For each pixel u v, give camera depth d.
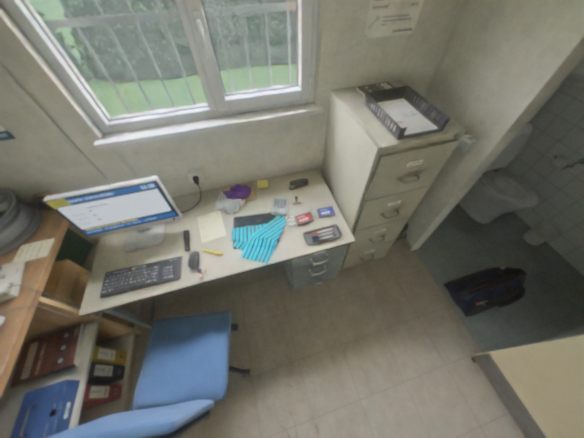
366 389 1.529
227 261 1.295
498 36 1.082
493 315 1.810
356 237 1.585
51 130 1.090
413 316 1.807
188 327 1.340
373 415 1.449
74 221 1.169
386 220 1.517
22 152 1.125
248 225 1.440
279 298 1.893
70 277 1.299
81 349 1.261
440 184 1.618
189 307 1.851
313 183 1.672
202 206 1.541
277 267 2.061
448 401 1.490
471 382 1.551
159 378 1.188
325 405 1.479
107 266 1.278
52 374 1.197
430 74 1.448
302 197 1.589
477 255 2.130
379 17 1.119
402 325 1.767
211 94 1.212
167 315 1.814
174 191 1.573
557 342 1.095
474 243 2.208
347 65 1.256
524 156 2.228
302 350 1.667
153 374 1.195
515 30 1.015
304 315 1.812
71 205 1.102
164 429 0.699
